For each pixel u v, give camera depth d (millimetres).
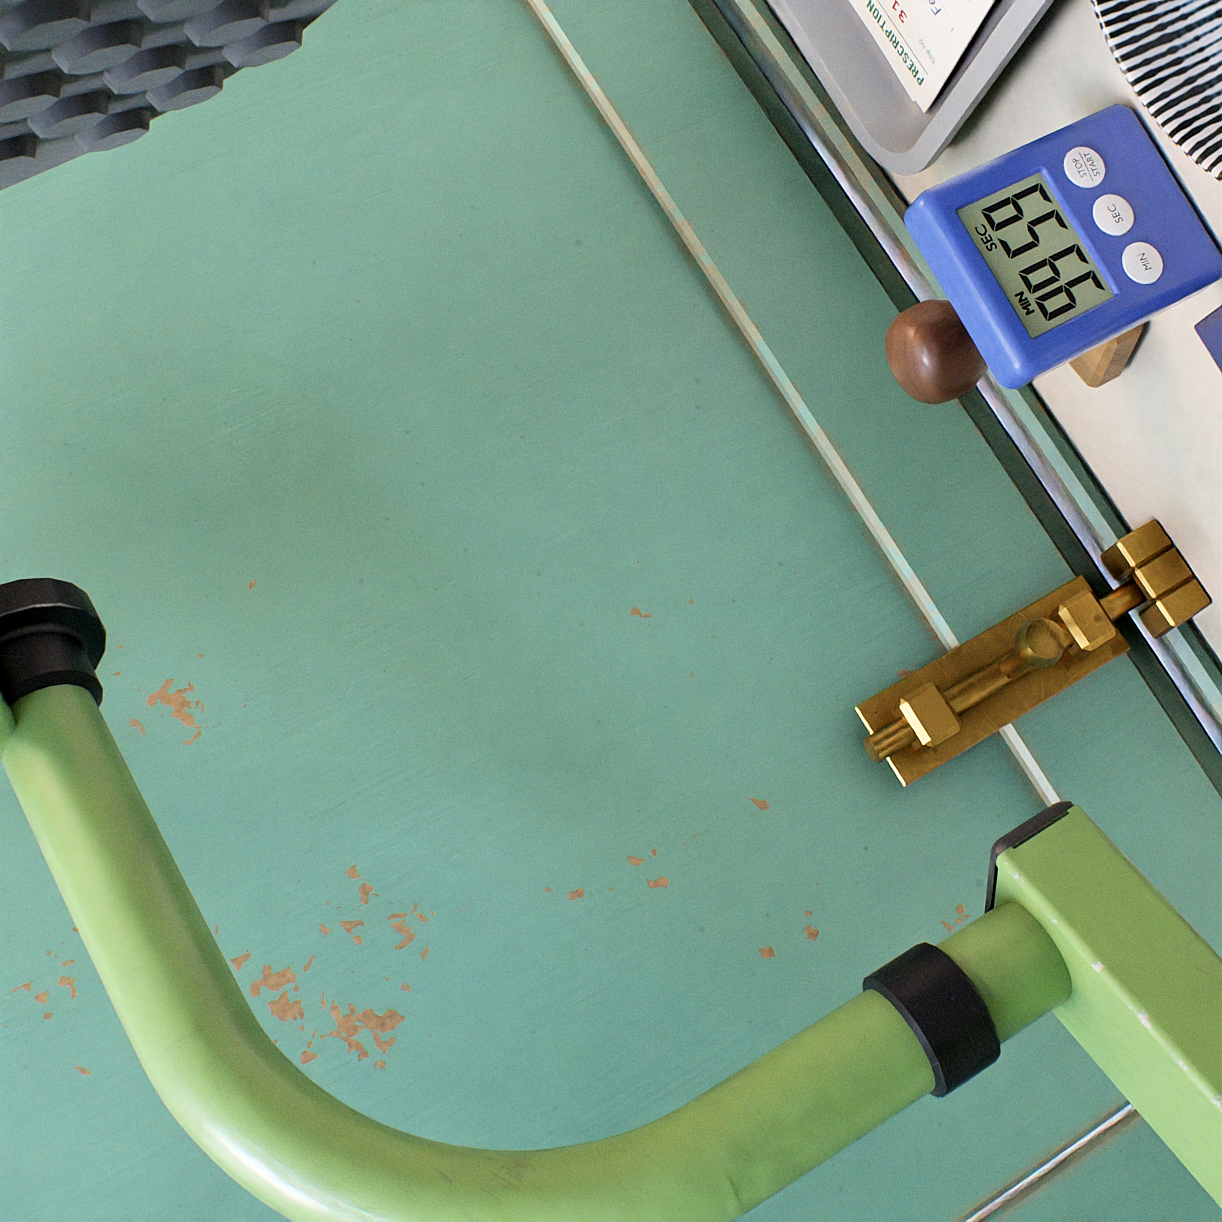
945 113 503
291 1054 464
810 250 577
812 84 599
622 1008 486
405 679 508
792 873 509
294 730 496
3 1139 441
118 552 505
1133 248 448
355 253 554
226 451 522
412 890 486
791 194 584
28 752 395
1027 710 532
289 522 518
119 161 550
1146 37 389
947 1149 488
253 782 488
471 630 517
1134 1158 497
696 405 558
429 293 554
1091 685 540
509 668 515
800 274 573
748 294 567
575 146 584
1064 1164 494
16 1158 440
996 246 440
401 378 542
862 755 526
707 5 615
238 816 484
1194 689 552
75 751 395
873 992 375
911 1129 488
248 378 532
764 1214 472
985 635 538
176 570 506
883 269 589
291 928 476
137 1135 448
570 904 493
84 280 533
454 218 565
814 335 566
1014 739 530
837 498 555
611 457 546
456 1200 341
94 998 459
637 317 565
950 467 558
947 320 490
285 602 509
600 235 573
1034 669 537
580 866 498
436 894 487
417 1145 351
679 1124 354
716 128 587
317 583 513
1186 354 493
